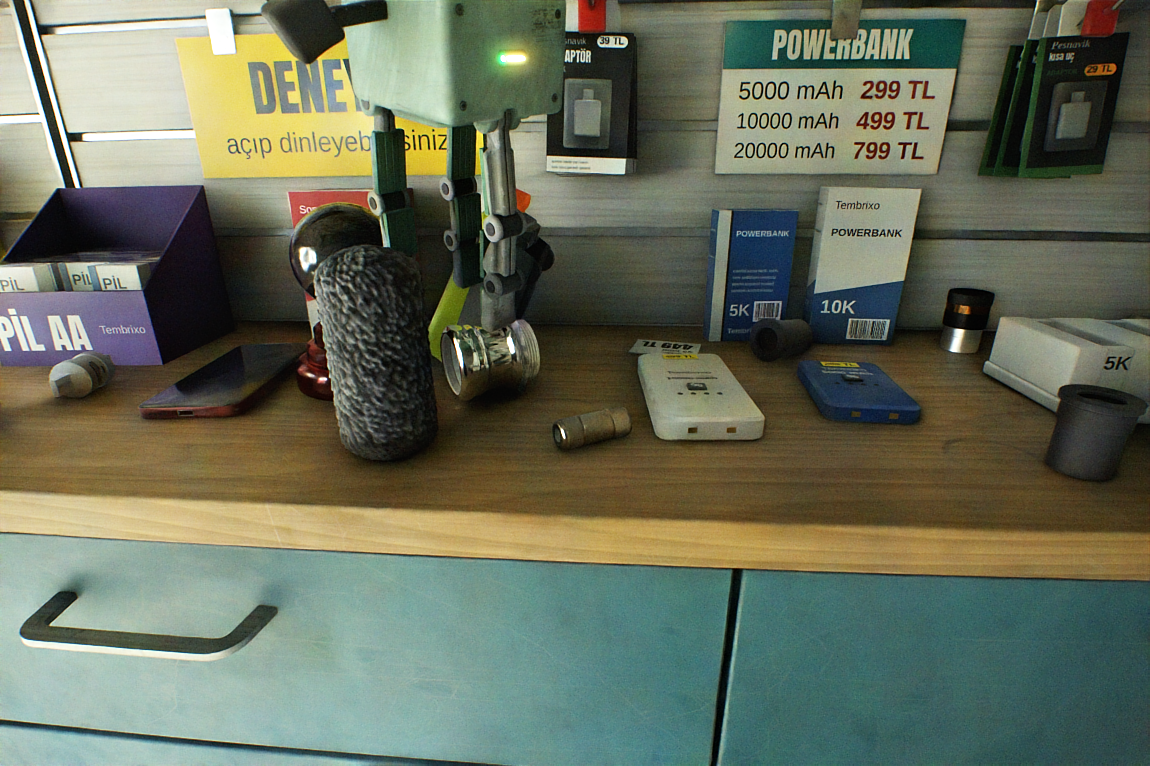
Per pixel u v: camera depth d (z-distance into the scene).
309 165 0.573
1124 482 0.303
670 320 0.609
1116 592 0.279
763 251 0.532
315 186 0.585
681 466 0.325
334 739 0.359
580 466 0.325
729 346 0.547
